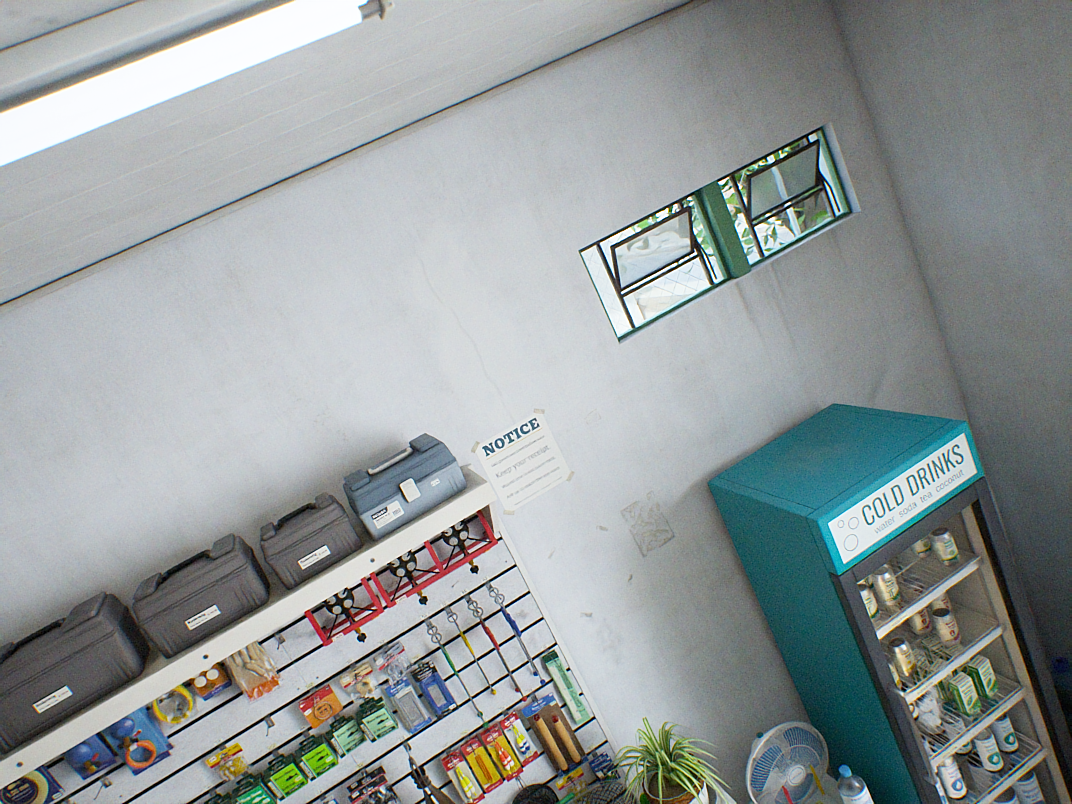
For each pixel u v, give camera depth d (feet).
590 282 8.579
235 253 7.398
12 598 7.118
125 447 7.279
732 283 9.148
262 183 7.110
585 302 8.586
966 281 9.447
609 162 8.496
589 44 8.201
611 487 8.937
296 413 7.737
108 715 6.511
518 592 8.640
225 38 2.829
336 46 4.249
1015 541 10.919
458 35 5.261
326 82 4.850
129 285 7.142
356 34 4.210
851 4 8.941
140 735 7.344
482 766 8.617
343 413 7.883
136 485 7.345
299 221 7.548
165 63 2.778
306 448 7.805
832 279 9.589
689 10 8.598
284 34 2.938
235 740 7.833
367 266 7.799
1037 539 10.529
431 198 7.927
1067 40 7.115
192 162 5.202
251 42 2.877
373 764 8.324
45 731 6.483
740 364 9.304
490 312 8.255
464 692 8.566
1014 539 10.917
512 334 8.359
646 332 8.863
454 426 8.266
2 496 7.003
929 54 8.393
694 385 9.136
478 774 8.631
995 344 9.532
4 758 6.330
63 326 7.009
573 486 8.784
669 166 8.728
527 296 8.366
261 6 2.954
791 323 9.470
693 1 8.563
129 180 4.900
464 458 8.340
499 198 8.151
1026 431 9.778
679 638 9.454
